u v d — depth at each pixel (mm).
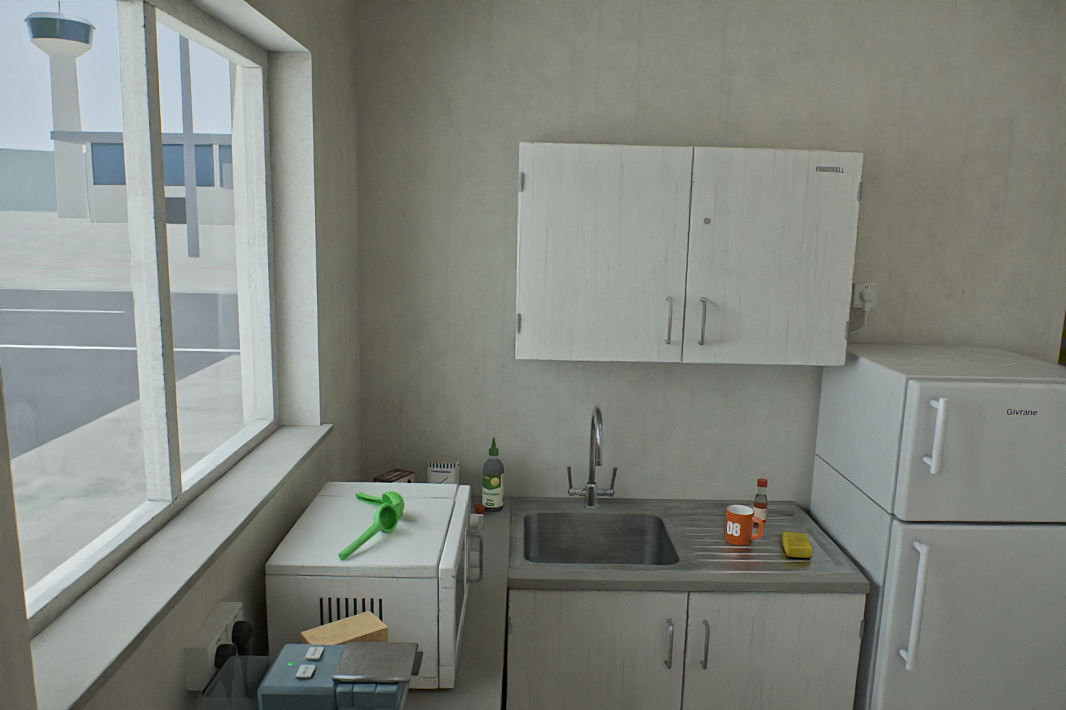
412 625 1469
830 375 2416
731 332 2170
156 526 1337
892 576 1979
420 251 2440
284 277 1951
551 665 2055
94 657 946
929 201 2435
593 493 2473
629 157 2082
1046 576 1975
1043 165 2420
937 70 2365
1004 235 2457
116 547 1204
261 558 1577
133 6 1252
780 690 2079
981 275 2478
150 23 1277
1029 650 2011
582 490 2481
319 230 1974
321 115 1966
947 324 2505
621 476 2580
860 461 2186
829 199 2109
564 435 2552
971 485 1928
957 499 1934
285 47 1806
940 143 2403
